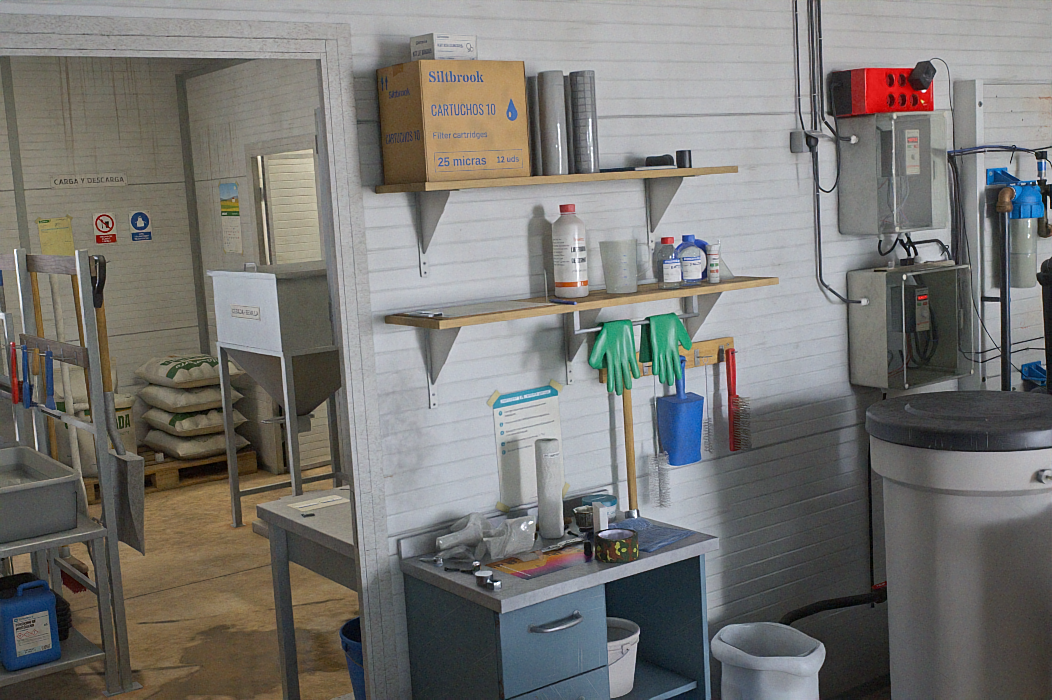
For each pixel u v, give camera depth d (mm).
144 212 8504
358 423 2994
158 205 8560
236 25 2750
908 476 3175
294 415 6143
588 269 3376
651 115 3474
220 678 4681
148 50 2642
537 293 3283
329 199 2954
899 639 3334
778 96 3755
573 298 3177
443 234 3100
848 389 4031
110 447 7697
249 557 6259
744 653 3451
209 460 8012
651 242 3492
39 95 8058
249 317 6364
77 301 4833
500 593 2775
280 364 6216
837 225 3948
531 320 3276
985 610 3134
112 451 4756
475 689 2880
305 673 4680
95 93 8262
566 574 2883
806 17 3800
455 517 3179
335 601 5495
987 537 3106
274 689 4544
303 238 8081
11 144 7977
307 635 5087
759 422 3802
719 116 3619
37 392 4752
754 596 3841
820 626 4031
